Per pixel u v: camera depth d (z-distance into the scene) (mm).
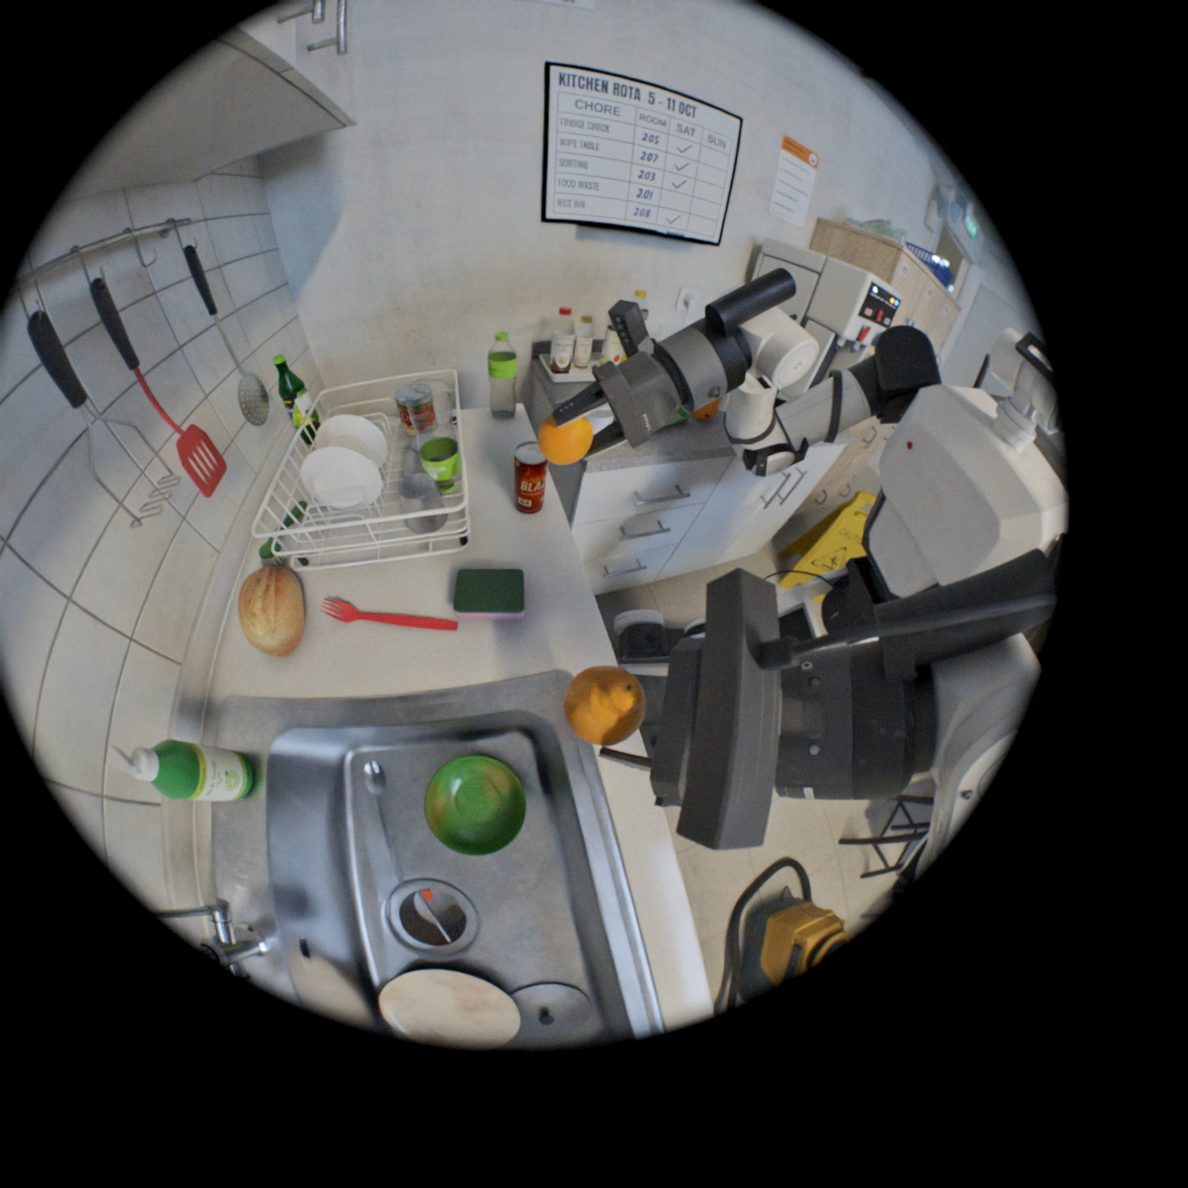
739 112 434
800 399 404
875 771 63
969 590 57
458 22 262
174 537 326
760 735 91
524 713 352
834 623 424
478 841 324
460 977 165
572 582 456
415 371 963
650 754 746
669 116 472
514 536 513
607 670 234
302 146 421
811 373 705
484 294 826
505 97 439
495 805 373
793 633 485
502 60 361
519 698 344
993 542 115
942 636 62
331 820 315
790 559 1428
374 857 307
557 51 347
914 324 619
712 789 84
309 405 618
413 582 453
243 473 508
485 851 300
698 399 290
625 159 572
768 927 308
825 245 684
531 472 467
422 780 403
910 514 241
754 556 1454
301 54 98
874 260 531
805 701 106
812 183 564
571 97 443
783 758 100
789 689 118
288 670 349
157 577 282
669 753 156
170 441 327
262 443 579
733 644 116
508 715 360
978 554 134
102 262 148
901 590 256
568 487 813
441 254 720
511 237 718
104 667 166
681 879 190
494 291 825
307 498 518
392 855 309
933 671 67
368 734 362
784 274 210
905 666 74
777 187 601
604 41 319
